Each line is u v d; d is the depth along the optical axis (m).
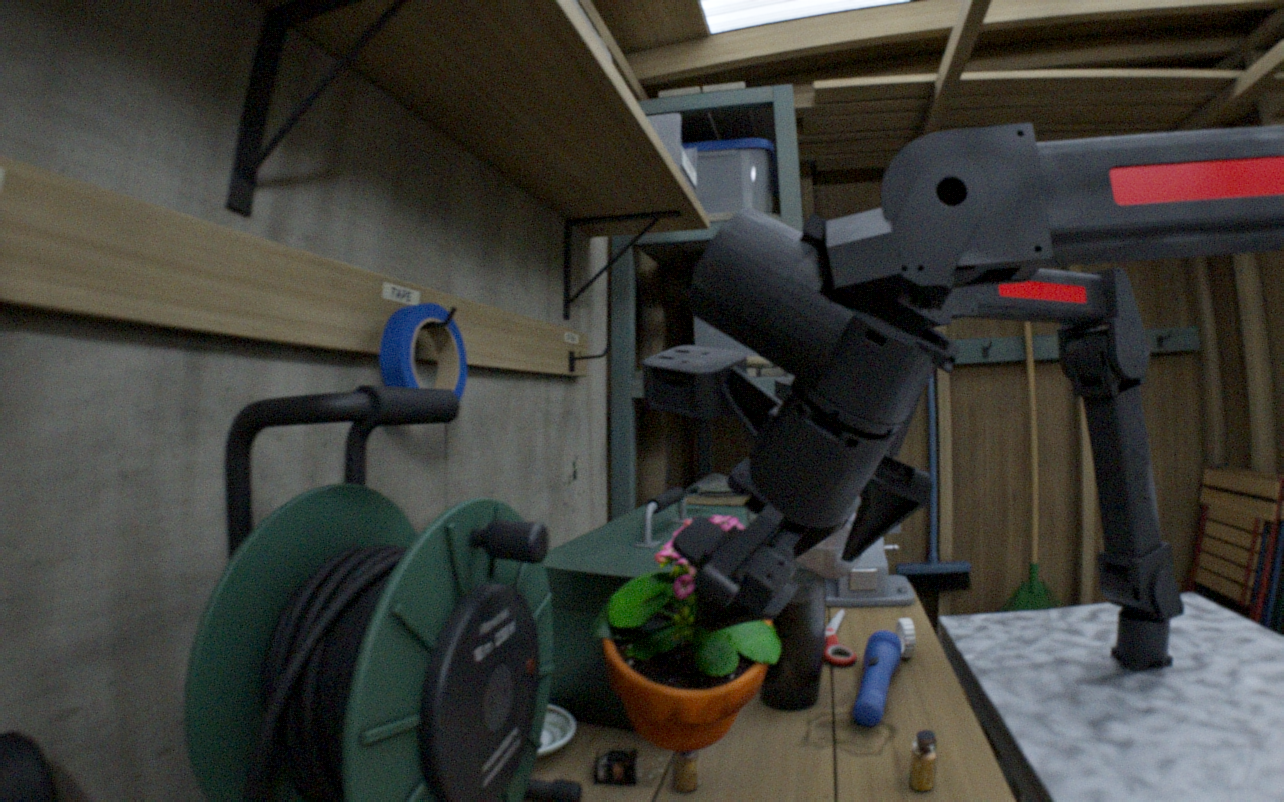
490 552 0.328
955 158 0.232
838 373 0.252
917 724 0.498
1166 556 0.515
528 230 0.933
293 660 0.256
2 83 0.234
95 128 0.294
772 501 0.280
